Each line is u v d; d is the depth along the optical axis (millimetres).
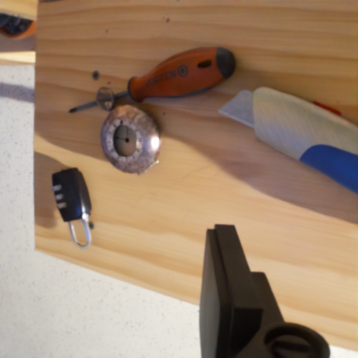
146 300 1236
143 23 263
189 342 1187
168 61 235
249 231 252
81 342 1412
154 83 242
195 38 248
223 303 66
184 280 281
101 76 286
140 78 253
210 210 262
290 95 212
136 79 256
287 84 227
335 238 228
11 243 1503
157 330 1236
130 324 1284
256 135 223
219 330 66
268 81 231
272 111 214
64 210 304
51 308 1457
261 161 241
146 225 288
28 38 820
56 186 304
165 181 275
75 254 327
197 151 260
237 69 239
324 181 226
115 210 299
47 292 1451
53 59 304
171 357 1229
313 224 233
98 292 1327
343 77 212
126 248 300
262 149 240
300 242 238
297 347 59
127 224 296
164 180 275
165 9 254
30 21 722
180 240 277
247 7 229
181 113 261
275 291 250
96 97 277
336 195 224
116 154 272
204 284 96
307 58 219
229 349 64
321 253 233
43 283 1453
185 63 225
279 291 249
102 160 297
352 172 197
